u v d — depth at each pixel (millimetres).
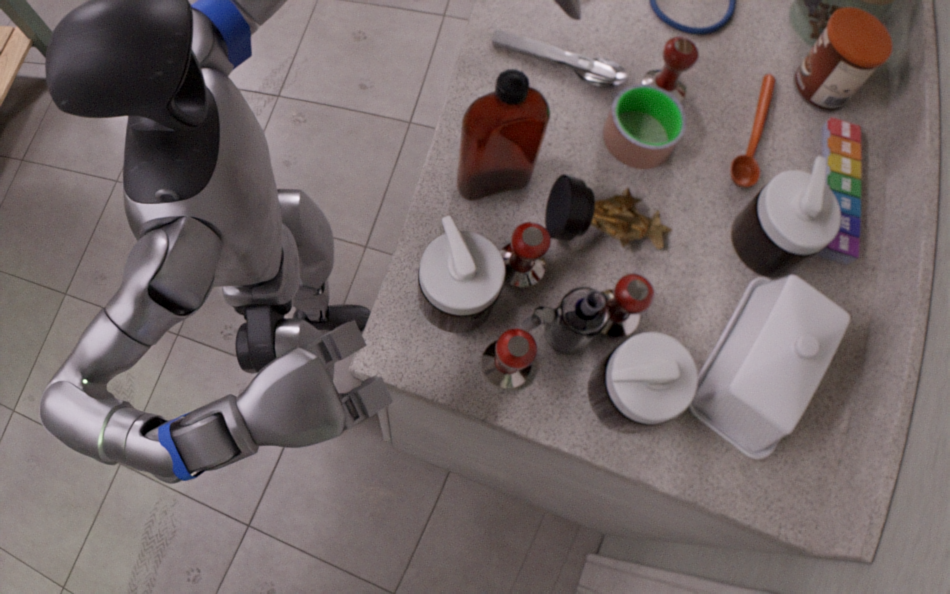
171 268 628
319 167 1736
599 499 807
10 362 2070
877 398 420
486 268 606
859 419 443
